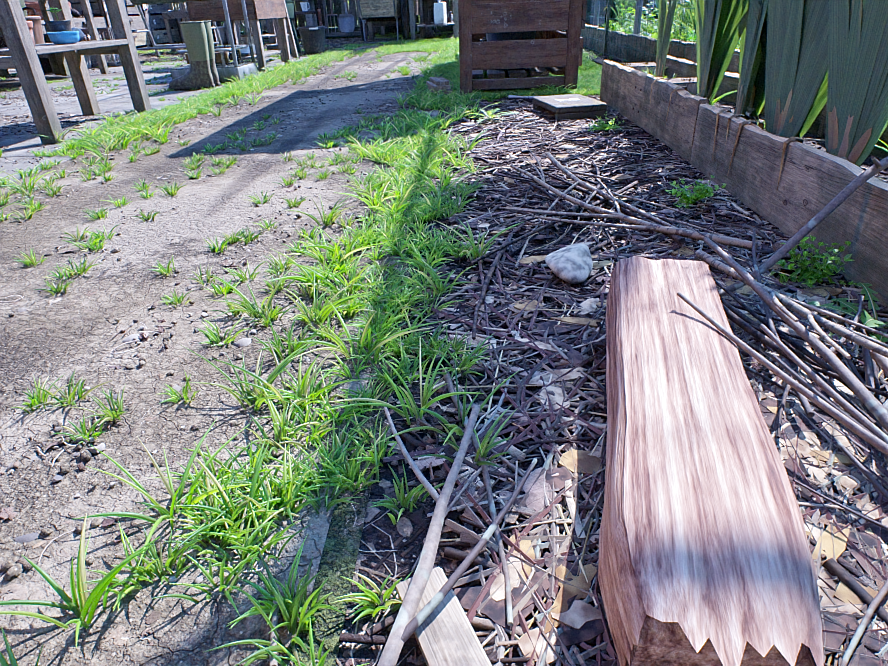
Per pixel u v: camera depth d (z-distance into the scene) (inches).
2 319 36.78
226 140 86.14
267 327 34.31
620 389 21.72
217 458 24.18
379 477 22.95
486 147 73.03
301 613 16.81
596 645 16.36
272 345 29.47
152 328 35.18
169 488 21.66
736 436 18.55
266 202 56.56
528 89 109.06
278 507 21.65
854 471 21.68
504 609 17.37
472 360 29.67
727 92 74.45
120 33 106.56
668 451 17.90
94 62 228.41
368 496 21.99
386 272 40.51
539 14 106.84
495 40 116.44
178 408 27.38
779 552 14.68
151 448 24.87
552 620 16.98
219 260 44.20
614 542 15.81
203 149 80.52
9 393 29.45
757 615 13.39
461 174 62.33
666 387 21.01
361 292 36.49
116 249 46.86
